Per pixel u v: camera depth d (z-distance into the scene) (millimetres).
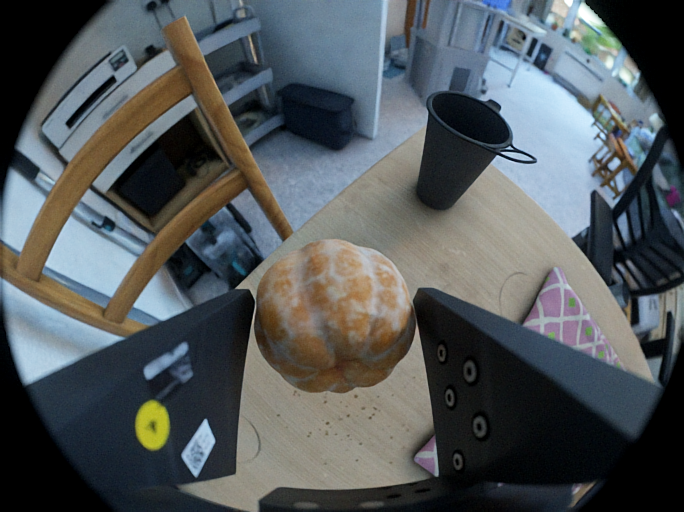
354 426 161
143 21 395
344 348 70
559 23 1214
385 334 73
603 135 1573
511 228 222
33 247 100
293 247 219
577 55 1382
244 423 161
